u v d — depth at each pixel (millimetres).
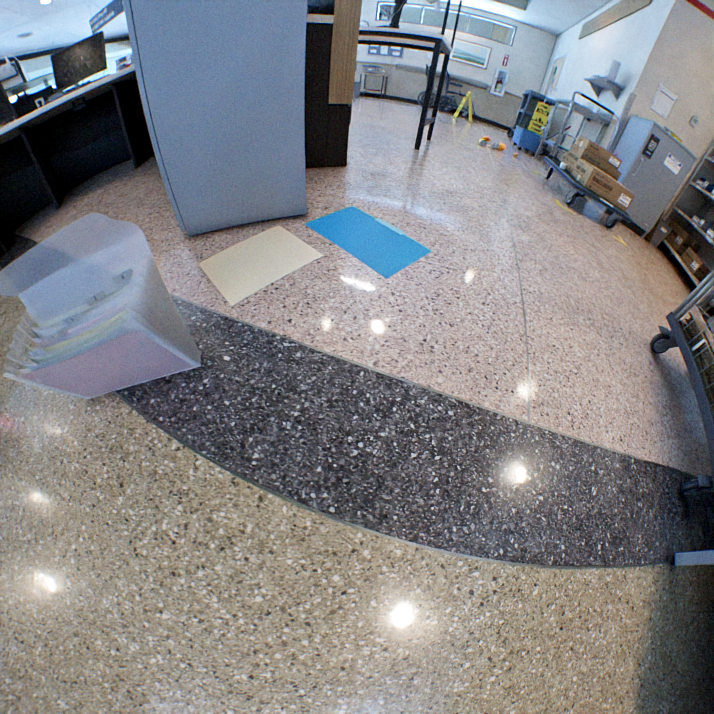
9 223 854
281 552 329
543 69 2875
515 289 731
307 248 733
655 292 986
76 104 757
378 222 855
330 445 436
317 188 992
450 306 652
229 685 173
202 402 452
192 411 439
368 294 647
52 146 863
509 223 1010
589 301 768
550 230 1067
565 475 421
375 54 3897
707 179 900
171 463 379
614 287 876
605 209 1675
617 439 468
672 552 268
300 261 696
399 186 1078
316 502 380
